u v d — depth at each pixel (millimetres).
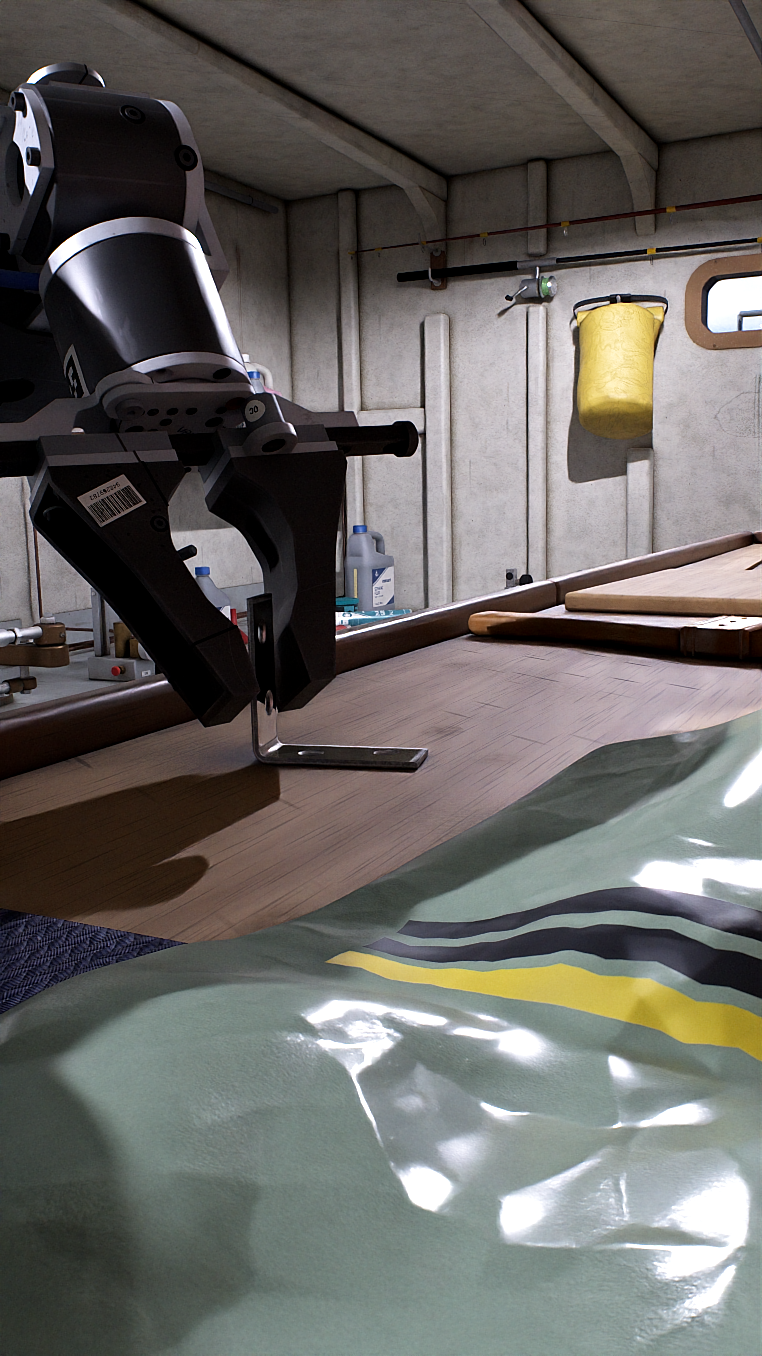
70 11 2249
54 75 387
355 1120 133
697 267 3221
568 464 3476
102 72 2579
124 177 372
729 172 3145
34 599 2849
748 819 192
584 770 256
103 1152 120
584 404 3119
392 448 413
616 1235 113
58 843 267
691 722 386
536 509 3497
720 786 207
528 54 2395
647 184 3165
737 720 245
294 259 3788
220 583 3554
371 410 3746
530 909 191
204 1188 117
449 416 3610
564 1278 108
